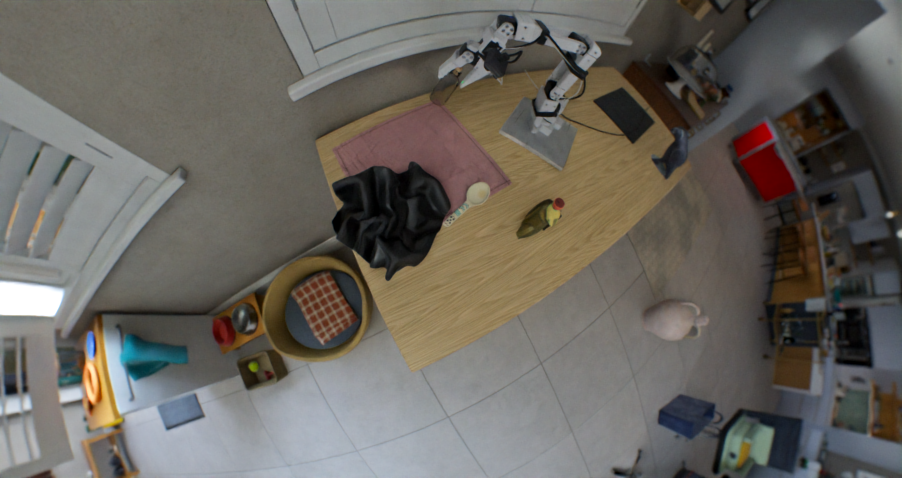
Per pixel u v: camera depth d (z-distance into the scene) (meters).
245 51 0.206
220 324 0.899
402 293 0.394
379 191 0.395
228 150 0.348
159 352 0.464
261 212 0.598
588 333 1.093
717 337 1.041
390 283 0.397
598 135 0.499
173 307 0.641
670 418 0.808
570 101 0.527
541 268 0.409
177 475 0.630
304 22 0.225
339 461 0.889
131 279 0.347
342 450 0.910
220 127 0.291
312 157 0.538
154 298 0.498
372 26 0.294
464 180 0.446
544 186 0.450
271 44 0.225
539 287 0.400
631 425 0.925
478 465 0.908
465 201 0.425
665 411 0.881
